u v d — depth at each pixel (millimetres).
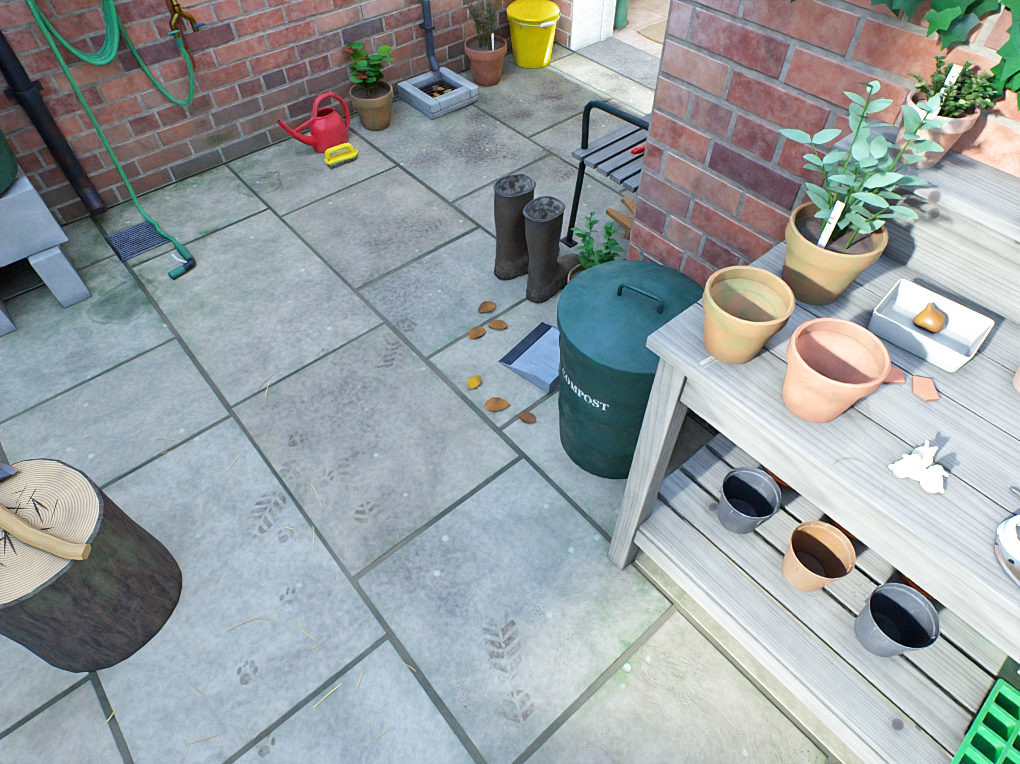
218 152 2870
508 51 3605
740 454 1614
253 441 1953
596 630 1584
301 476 1869
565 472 1874
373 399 2050
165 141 2695
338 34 2909
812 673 1284
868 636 1276
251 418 2004
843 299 1090
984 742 1189
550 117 3165
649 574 1678
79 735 1443
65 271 2241
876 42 1064
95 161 2568
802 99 1208
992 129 1001
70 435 1965
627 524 1501
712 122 1389
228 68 2688
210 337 2226
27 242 2144
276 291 2374
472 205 2706
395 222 2634
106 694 1498
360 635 1580
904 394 959
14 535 1304
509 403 2026
